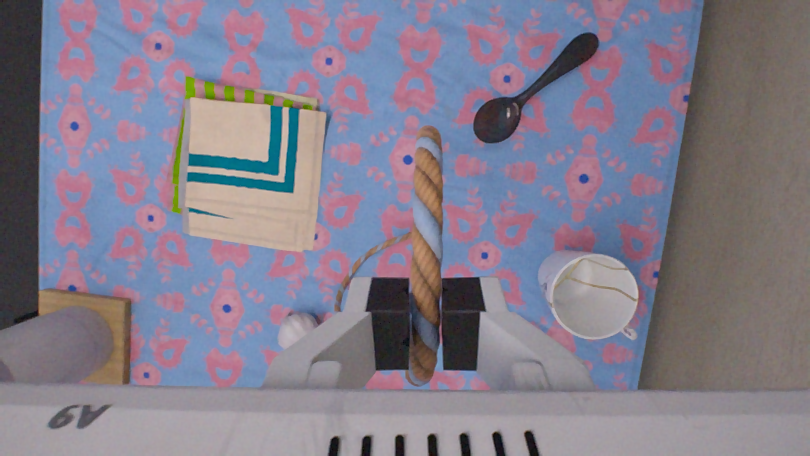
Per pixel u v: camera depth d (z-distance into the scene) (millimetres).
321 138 535
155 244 567
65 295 565
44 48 543
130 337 584
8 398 67
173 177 543
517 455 57
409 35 522
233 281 568
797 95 484
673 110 518
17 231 1343
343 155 542
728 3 621
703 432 59
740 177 563
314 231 554
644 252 539
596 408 63
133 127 550
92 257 573
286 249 554
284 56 531
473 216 544
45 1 536
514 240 545
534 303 553
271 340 575
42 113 553
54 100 551
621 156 527
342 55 528
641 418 61
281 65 533
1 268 1360
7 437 61
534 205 539
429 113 532
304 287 564
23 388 70
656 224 535
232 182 535
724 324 561
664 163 526
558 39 515
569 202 537
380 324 102
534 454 57
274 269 563
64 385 71
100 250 571
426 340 111
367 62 528
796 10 496
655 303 730
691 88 694
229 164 533
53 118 553
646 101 518
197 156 529
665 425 60
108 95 547
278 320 571
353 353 97
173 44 536
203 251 565
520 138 530
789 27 504
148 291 575
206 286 570
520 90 524
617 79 517
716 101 628
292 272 563
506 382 96
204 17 530
